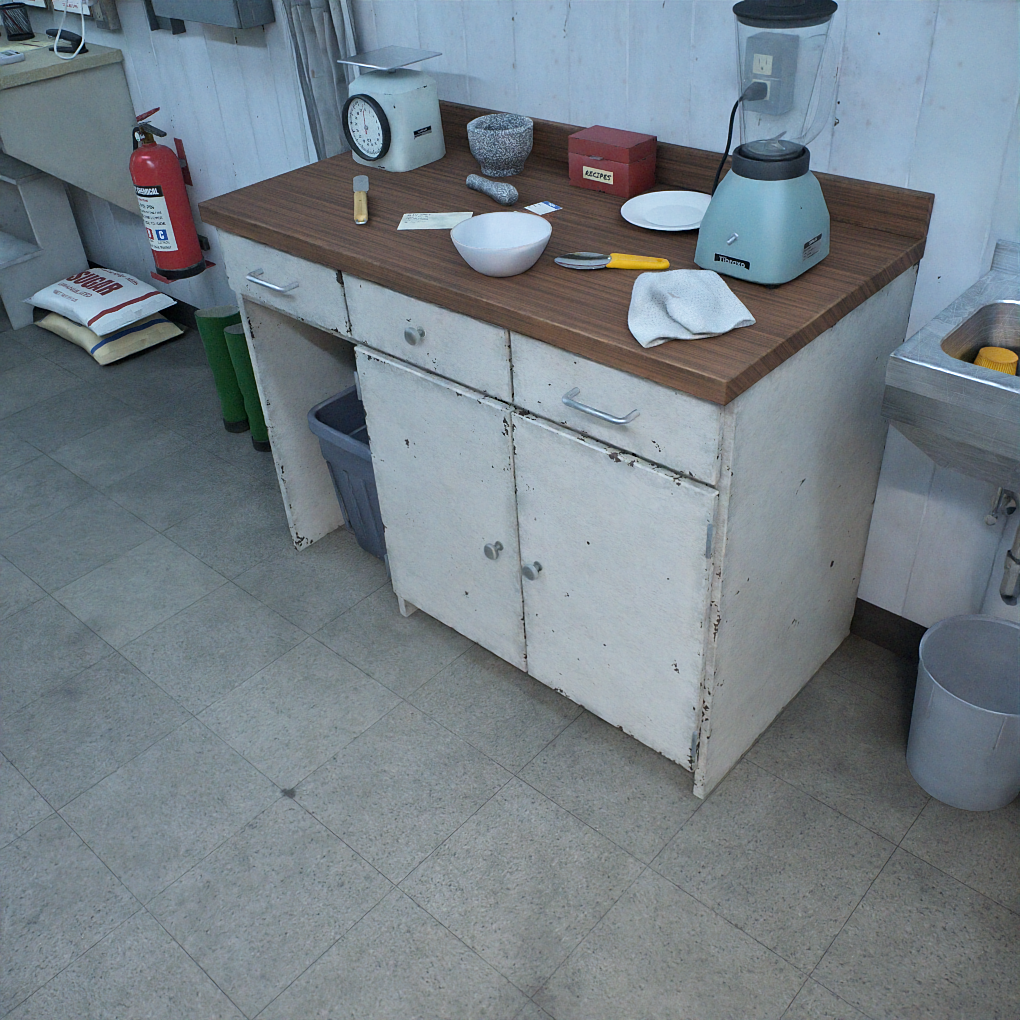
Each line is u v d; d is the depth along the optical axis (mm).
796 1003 1541
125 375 3325
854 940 1617
